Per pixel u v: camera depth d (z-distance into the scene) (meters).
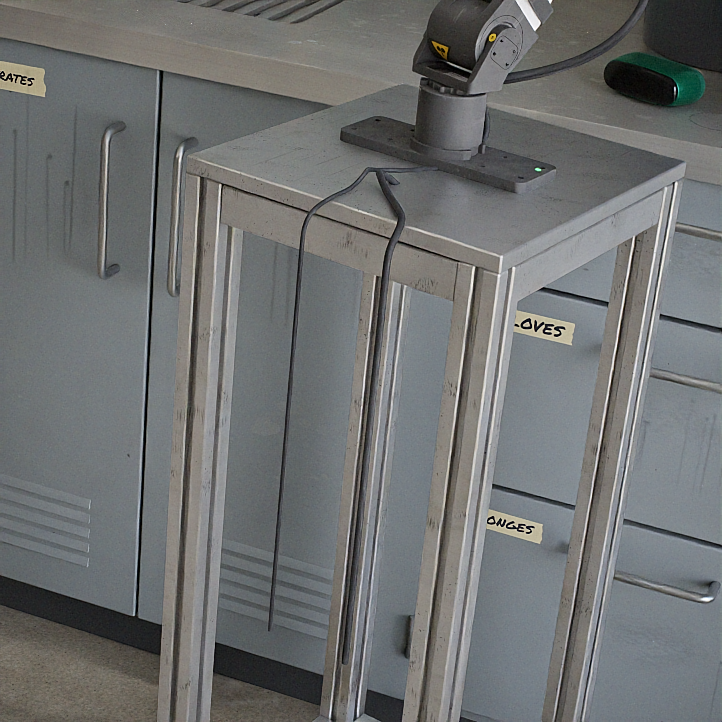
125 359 2.217
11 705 2.351
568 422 2.021
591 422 1.818
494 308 1.460
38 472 2.334
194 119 2.059
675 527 2.019
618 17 2.304
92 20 2.053
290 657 2.290
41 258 2.209
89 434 2.281
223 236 1.613
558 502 2.075
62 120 2.125
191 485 1.719
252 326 2.131
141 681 2.426
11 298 2.249
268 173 1.571
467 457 1.521
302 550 2.222
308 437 2.158
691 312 1.918
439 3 1.618
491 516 2.102
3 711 2.338
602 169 1.668
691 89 1.924
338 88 1.961
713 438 1.962
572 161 1.681
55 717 2.337
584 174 1.649
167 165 2.094
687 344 1.933
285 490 2.199
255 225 1.578
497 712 2.201
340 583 2.081
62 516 2.346
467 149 1.624
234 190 1.580
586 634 1.902
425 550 1.578
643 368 1.792
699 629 2.054
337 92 1.963
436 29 1.613
